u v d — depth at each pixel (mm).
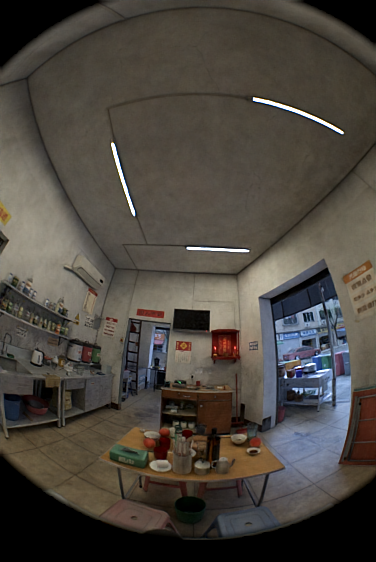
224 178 1724
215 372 2447
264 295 2671
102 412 1531
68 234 1981
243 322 2914
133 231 2558
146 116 1079
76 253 2225
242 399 2079
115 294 3283
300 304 3357
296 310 3419
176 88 847
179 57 551
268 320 2552
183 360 2568
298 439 866
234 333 2872
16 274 992
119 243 2842
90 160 1409
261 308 2630
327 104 688
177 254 3086
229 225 2384
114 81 664
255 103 933
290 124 1039
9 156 539
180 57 551
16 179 777
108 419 1371
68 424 754
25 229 1105
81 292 2362
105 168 1546
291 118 979
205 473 275
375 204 946
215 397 1785
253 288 2938
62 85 448
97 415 1359
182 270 3604
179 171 1666
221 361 2570
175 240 2736
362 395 522
